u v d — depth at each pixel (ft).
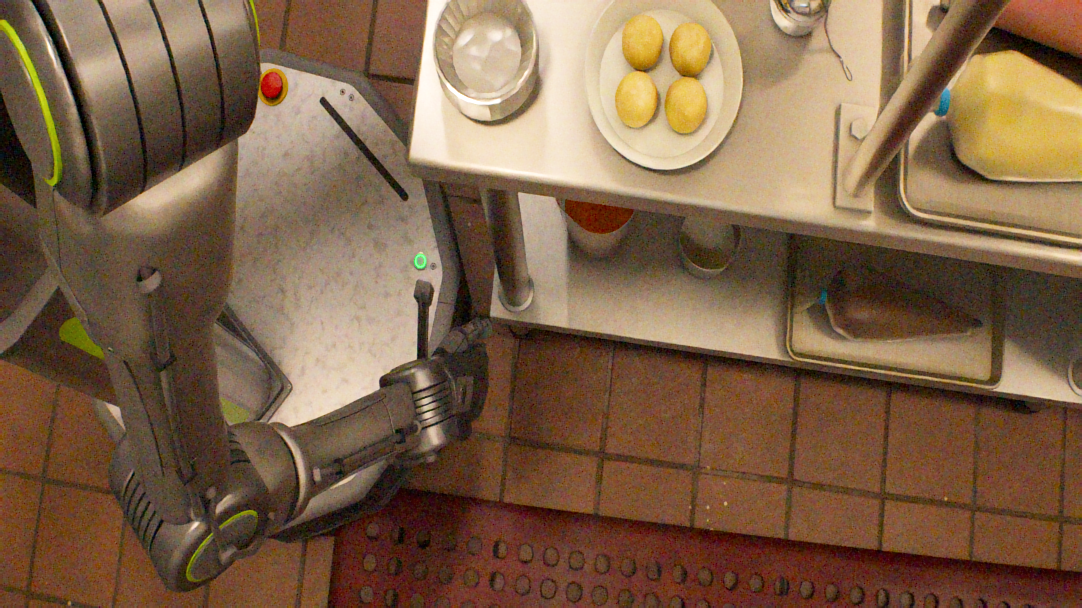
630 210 5.087
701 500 5.857
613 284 5.240
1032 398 5.158
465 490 5.883
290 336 5.166
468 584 5.803
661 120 3.051
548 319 5.219
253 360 4.846
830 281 5.217
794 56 3.089
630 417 5.930
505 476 5.896
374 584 5.768
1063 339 5.164
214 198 1.814
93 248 1.767
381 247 5.227
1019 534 5.794
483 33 3.002
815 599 5.720
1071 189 3.007
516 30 2.998
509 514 5.835
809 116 3.060
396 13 6.317
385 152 5.301
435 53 2.926
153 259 1.792
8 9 1.551
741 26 3.105
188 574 2.788
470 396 4.265
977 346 5.156
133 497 2.756
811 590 5.771
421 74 3.097
